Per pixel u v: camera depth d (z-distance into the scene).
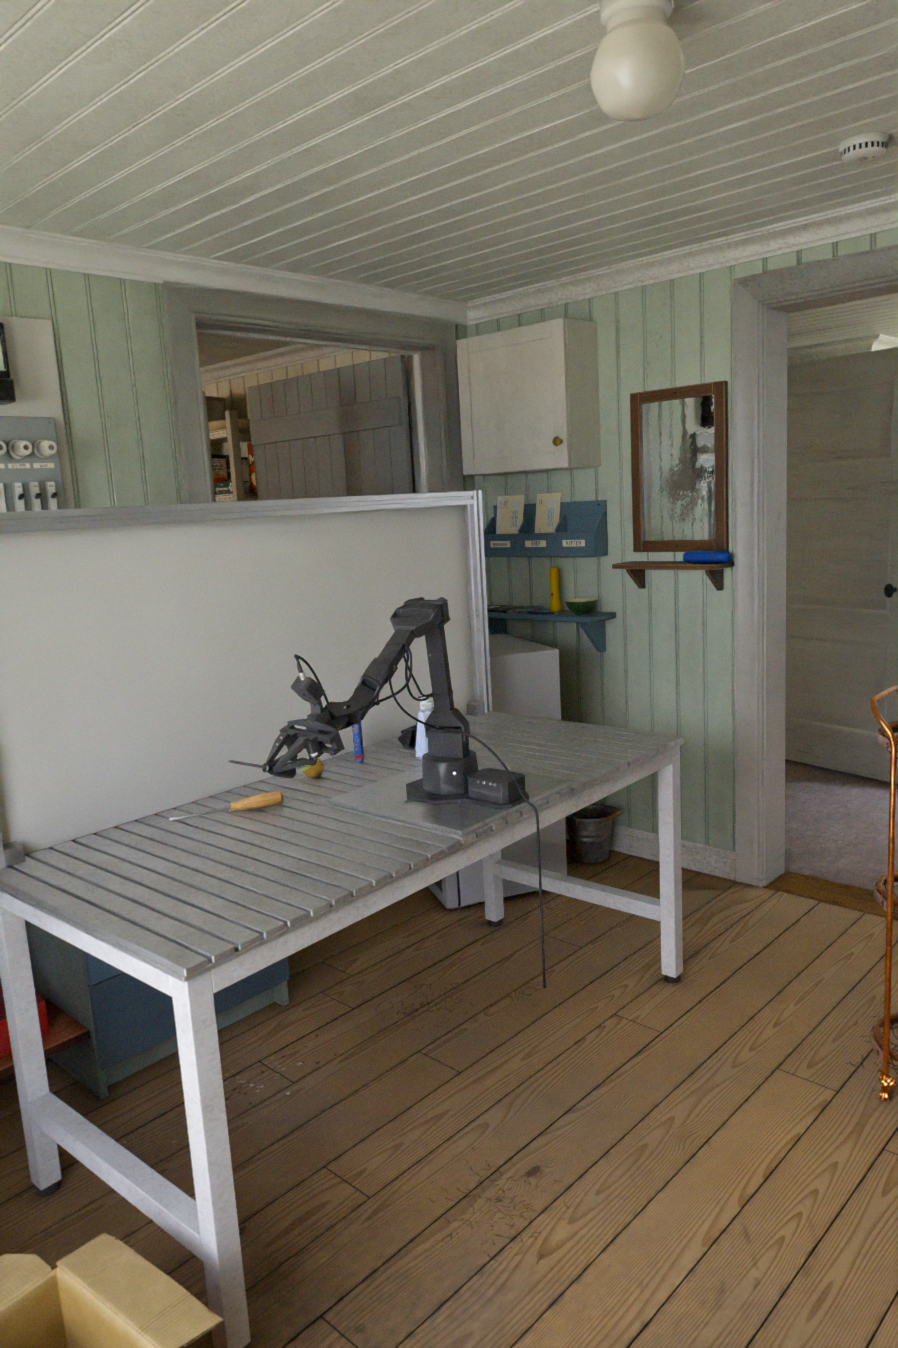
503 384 3.451
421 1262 1.738
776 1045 2.346
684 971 2.729
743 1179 1.899
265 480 4.473
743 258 2.958
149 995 2.330
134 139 1.919
